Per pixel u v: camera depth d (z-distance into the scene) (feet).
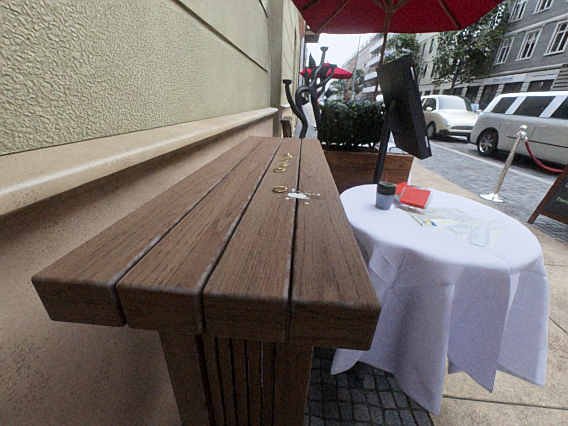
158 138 1.548
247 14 4.190
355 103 4.710
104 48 1.290
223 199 1.344
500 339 1.971
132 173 1.443
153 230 1.008
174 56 1.975
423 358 2.133
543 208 7.957
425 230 2.422
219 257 0.896
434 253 2.020
